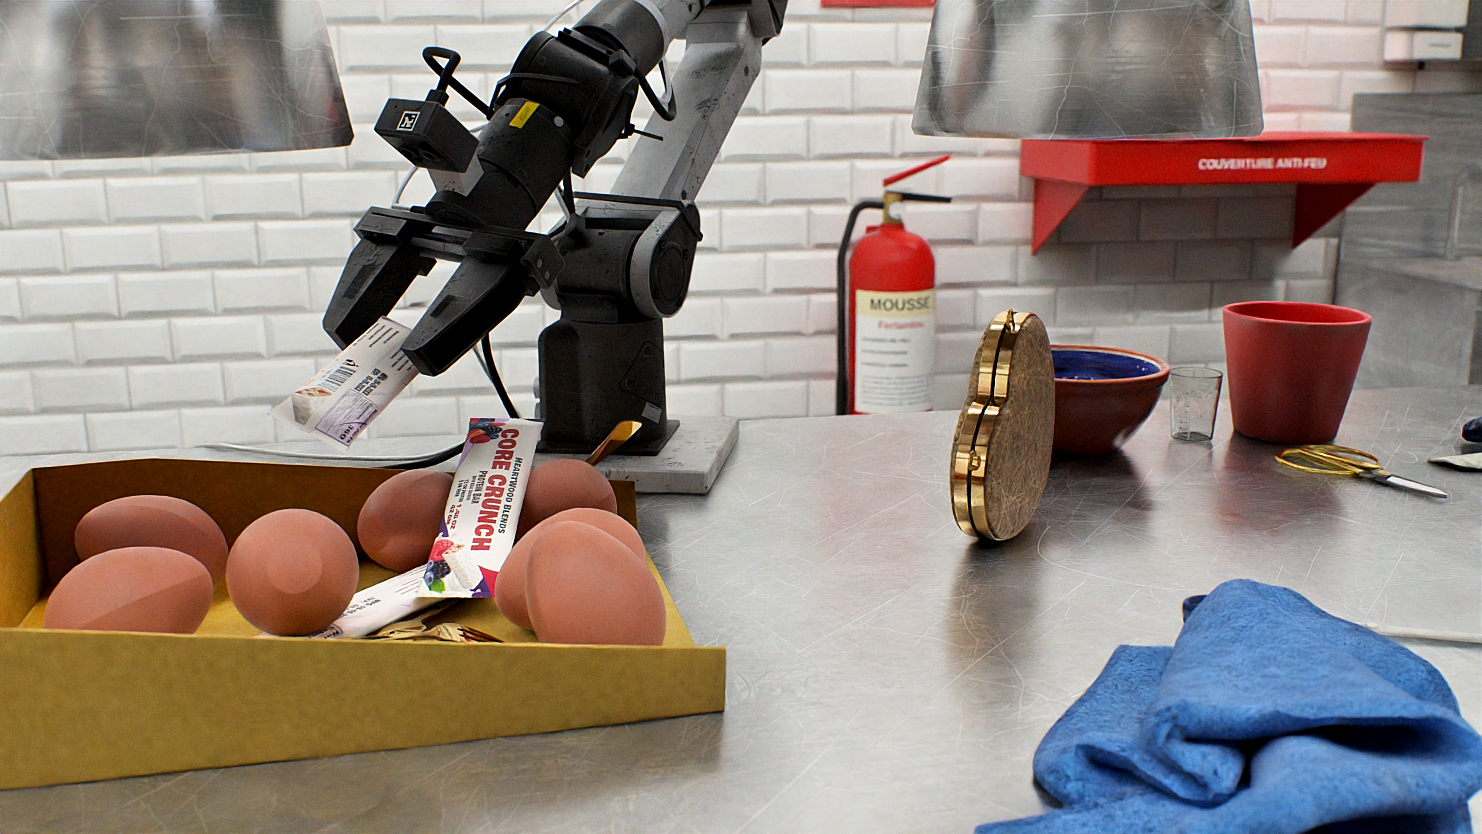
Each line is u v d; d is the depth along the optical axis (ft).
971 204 7.405
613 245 2.953
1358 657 1.821
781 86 7.079
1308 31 7.482
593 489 2.371
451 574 2.153
